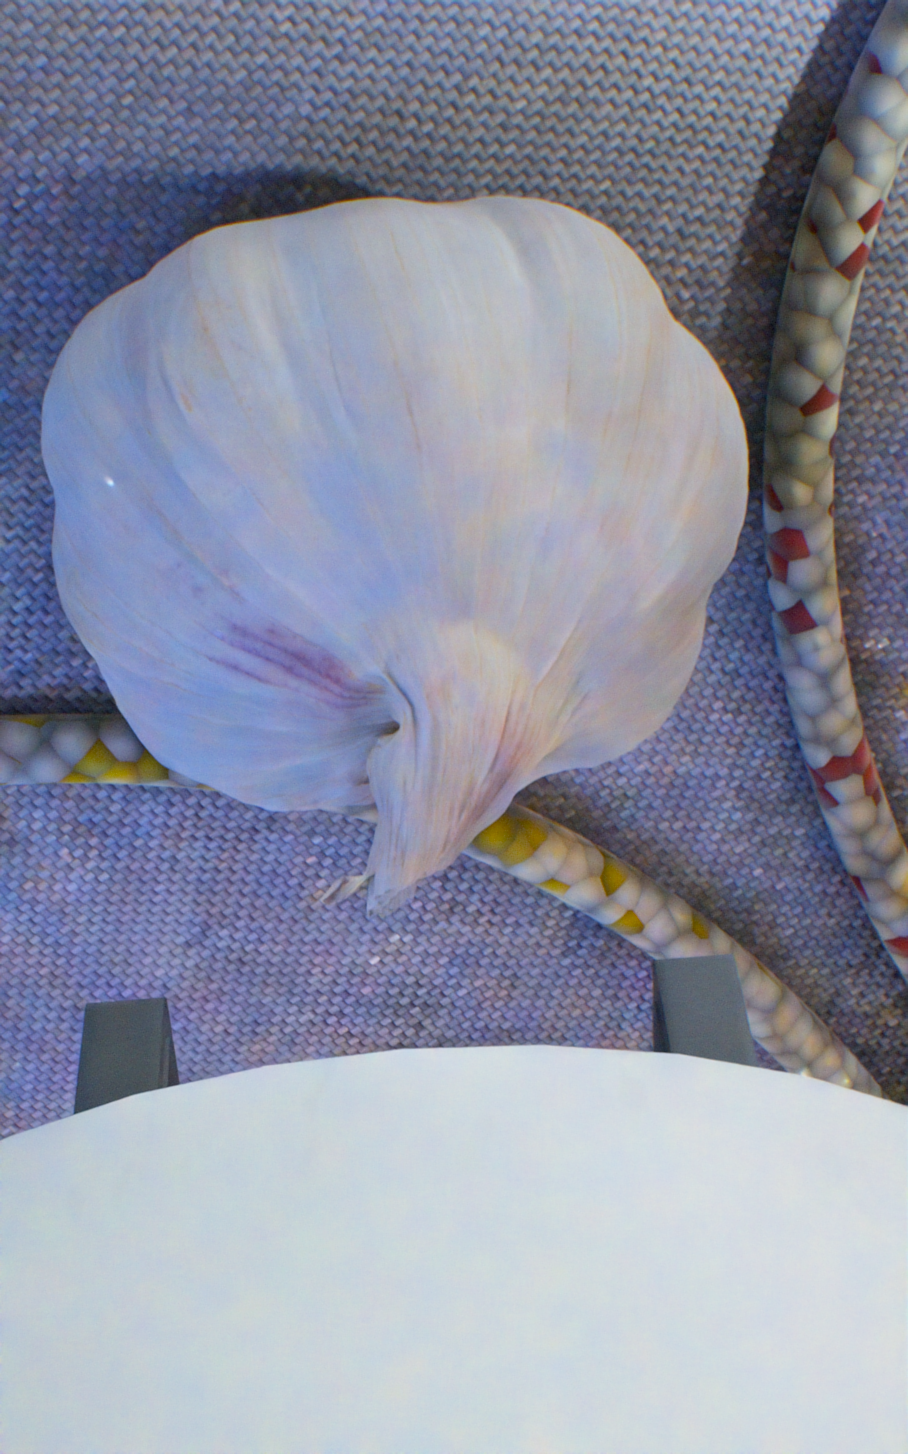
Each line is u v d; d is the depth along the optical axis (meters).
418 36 0.213
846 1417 0.099
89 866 0.267
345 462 0.197
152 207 0.221
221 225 0.223
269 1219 0.109
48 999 0.279
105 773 0.252
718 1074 0.118
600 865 0.270
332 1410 0.100
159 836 0.266
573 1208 0.108
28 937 0.273
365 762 0.209
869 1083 0.296
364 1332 0.103
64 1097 0.288
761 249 0.229
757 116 0.221
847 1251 0.107
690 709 0.263
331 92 0.215
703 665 0.260
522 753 0.203
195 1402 0.101
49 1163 0.118
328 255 0.200
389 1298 0.104
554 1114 0.113
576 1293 0.104
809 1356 0.102
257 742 0.210
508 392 0.197
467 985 0.285
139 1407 0.102
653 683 0.214
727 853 0.277
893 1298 0.105
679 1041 0.143
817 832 0.276
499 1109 0.114
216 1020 0.284
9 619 0.247
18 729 0.250
